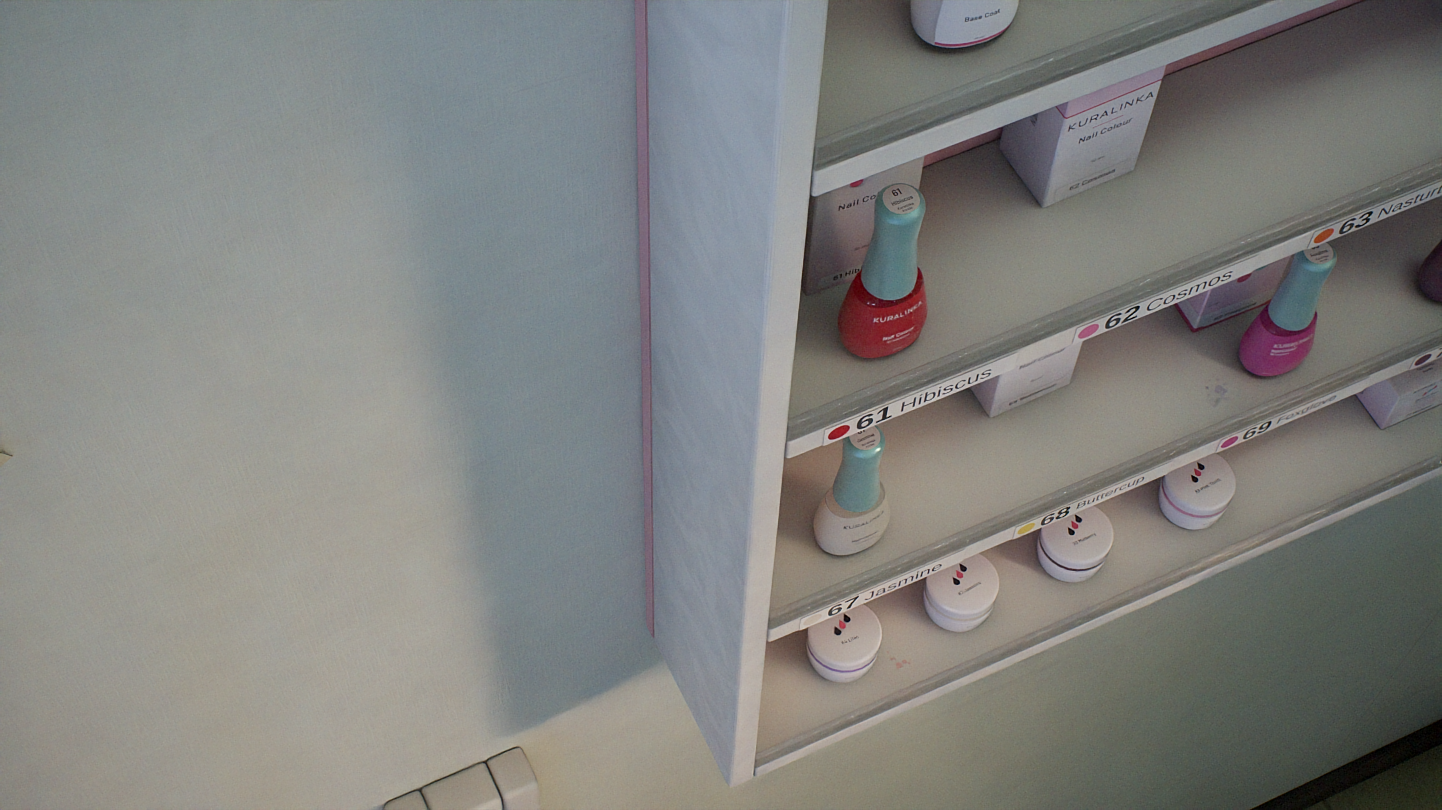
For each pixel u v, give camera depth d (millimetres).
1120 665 1378
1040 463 855
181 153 590
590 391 794
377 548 820
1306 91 769
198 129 585
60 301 618
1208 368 879
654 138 655
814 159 570
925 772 1381
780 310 619
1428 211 921
